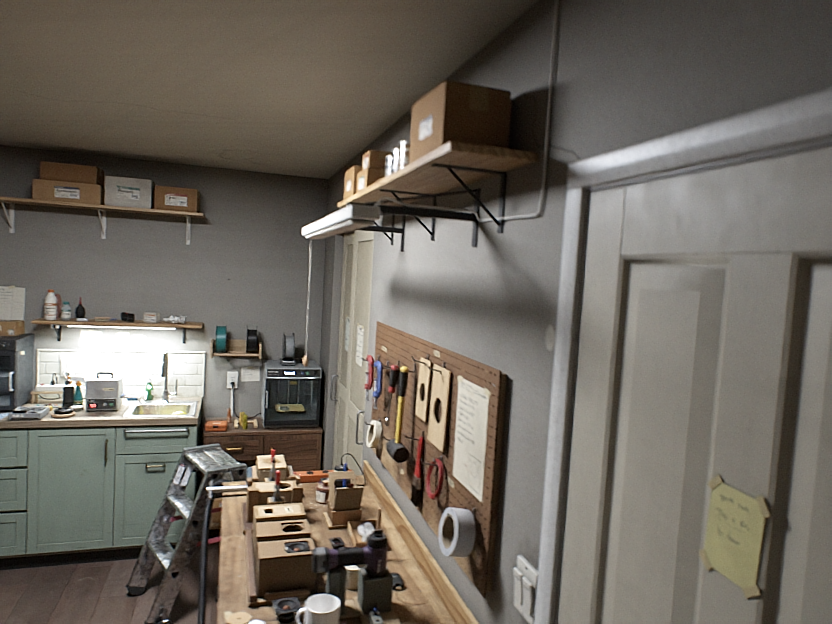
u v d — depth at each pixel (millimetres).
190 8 1482
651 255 946
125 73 2041
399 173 1610
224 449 3739
